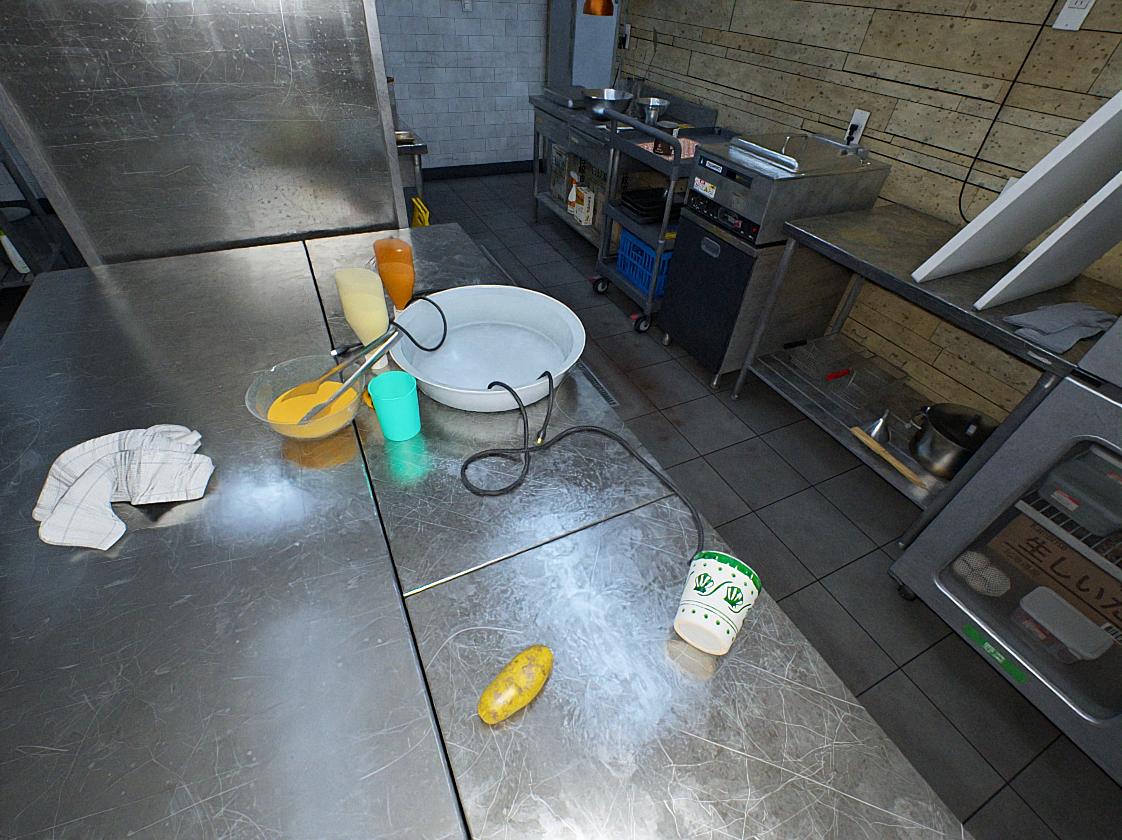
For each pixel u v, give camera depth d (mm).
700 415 2187
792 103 2277
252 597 639
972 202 1766
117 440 740
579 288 2994
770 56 2316
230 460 806
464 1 3625
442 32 3693
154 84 1123
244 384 946
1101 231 1235
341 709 550
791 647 629
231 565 670
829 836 491
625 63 3239
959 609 1320
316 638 605
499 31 3846
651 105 2654
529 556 705
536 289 2955
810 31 2122
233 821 475
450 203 3918
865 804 512
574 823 488
